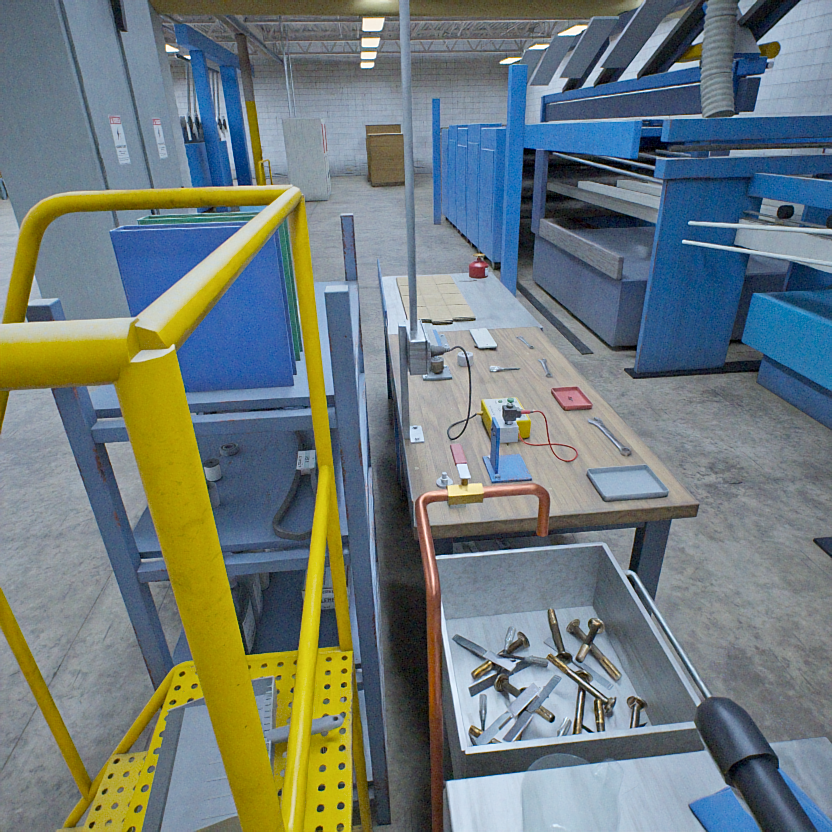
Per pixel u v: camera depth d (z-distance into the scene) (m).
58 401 0.945
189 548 0.266
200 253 0.951
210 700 0.314
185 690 1.116
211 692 0.310
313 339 0.886
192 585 0.276
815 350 3.546
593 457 1.622
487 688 1.254
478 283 3.538
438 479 1.523
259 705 1.083
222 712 0.317
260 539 1.171
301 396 1.031
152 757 0.998
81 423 0.966
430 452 1.667
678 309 4.147
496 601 1.423
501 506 1.422
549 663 1.311
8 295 0.814
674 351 4.296
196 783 0.955
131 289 0.965
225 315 1.001
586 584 1.428
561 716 1.193
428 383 2.118
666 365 4.342
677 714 1.060
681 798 0.837
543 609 1.452
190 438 0.252
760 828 0.254
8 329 0.222
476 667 1.306
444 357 2.354
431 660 0.837
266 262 0.968
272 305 1.001
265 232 0.490
